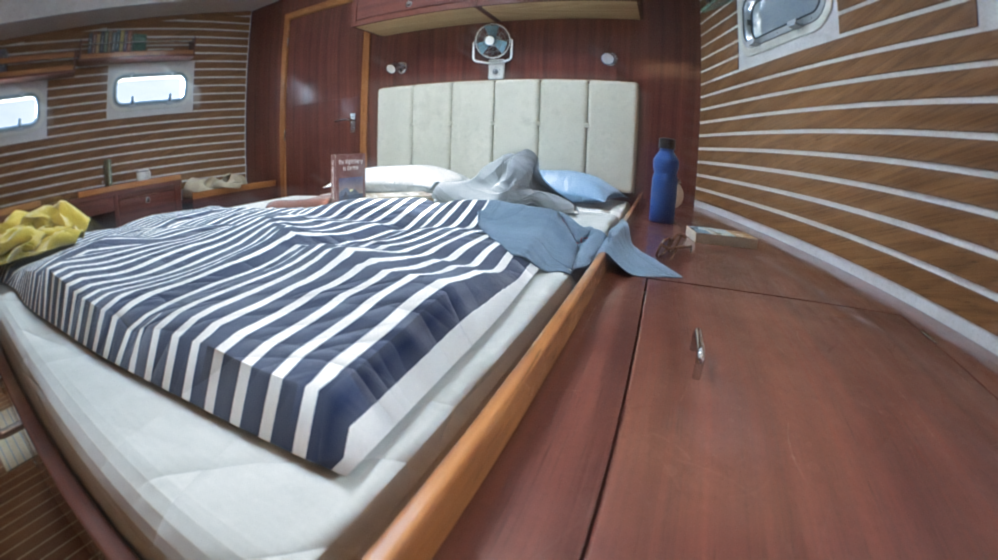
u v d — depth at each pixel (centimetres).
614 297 55.3
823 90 79.6
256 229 60.5
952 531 13.5
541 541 19.1
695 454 25.2
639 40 170.5
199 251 52.3
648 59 171.9
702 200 171.6
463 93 201.4
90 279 37.2
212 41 221.9
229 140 255.6
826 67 76.5
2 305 40.9
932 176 47.9
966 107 37.3
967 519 13.8
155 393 27.7
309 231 60.6
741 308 52.3
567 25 179.4
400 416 27.7
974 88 34.8
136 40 173.3
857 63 64.4
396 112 216.3
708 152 163.0
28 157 140.6
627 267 67.1
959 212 42.2
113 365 30.5
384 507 22.6
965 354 35.1
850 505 18.3
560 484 23.2
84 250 46.1
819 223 87.6
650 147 183.2
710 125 158.9
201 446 23.1
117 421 23.2
